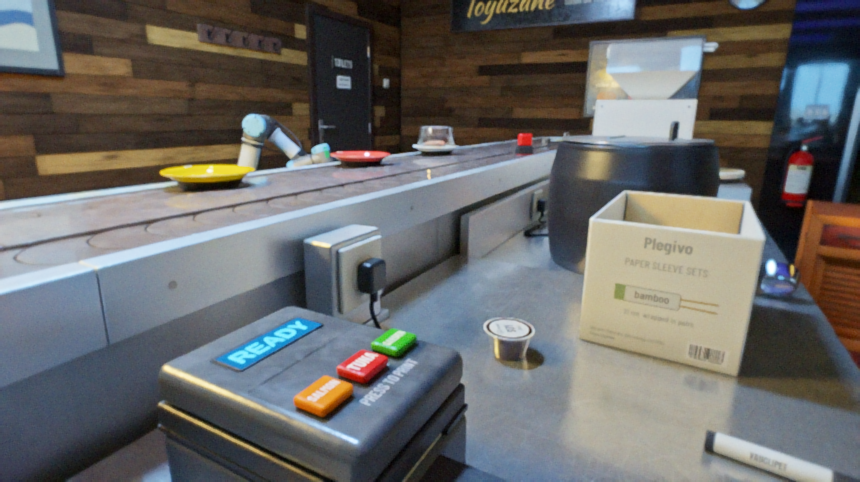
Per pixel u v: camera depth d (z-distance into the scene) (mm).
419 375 317
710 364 551
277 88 3629
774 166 3692
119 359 422
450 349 353
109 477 381
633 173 870
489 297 769
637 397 499
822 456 415
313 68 3885
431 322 674
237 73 3290
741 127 3747
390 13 4803
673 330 564
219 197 708
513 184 1316
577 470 395
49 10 2278
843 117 3435
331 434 259
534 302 751
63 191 2451
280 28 3574
